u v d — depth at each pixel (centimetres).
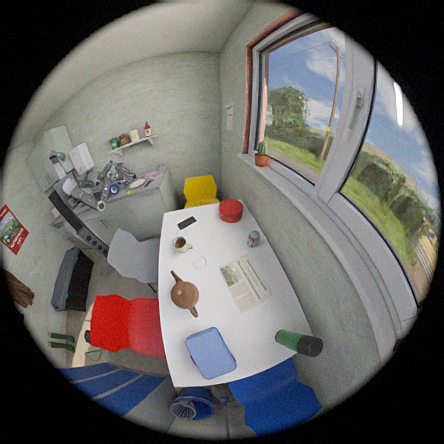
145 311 56.8
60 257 66.2
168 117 93.5
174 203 157.8
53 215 60.4
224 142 120.9
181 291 39.7
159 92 68.0
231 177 126.7
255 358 24.6
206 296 48.7
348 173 21.0
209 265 61.2
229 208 82.2
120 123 75.5
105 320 30.3
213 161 151.1
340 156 20.4
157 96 70.8
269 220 69.2
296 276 47.5
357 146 13.7
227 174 139.3
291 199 42.3
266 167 63.4
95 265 112.4
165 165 135.9
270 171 58.8
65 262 63.7
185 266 60.5
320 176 32.3
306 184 40.6
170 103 81.9
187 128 109.9
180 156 133.5
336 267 25.0
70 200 40.4
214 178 171.7
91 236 66.4
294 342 19.0
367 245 15.3
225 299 47.5
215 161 151.8
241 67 36.8
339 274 23.2
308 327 30.0
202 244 71.4
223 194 183.7
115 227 114.5
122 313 45.4
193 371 20.2
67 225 77.3
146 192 98.7
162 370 38.6
